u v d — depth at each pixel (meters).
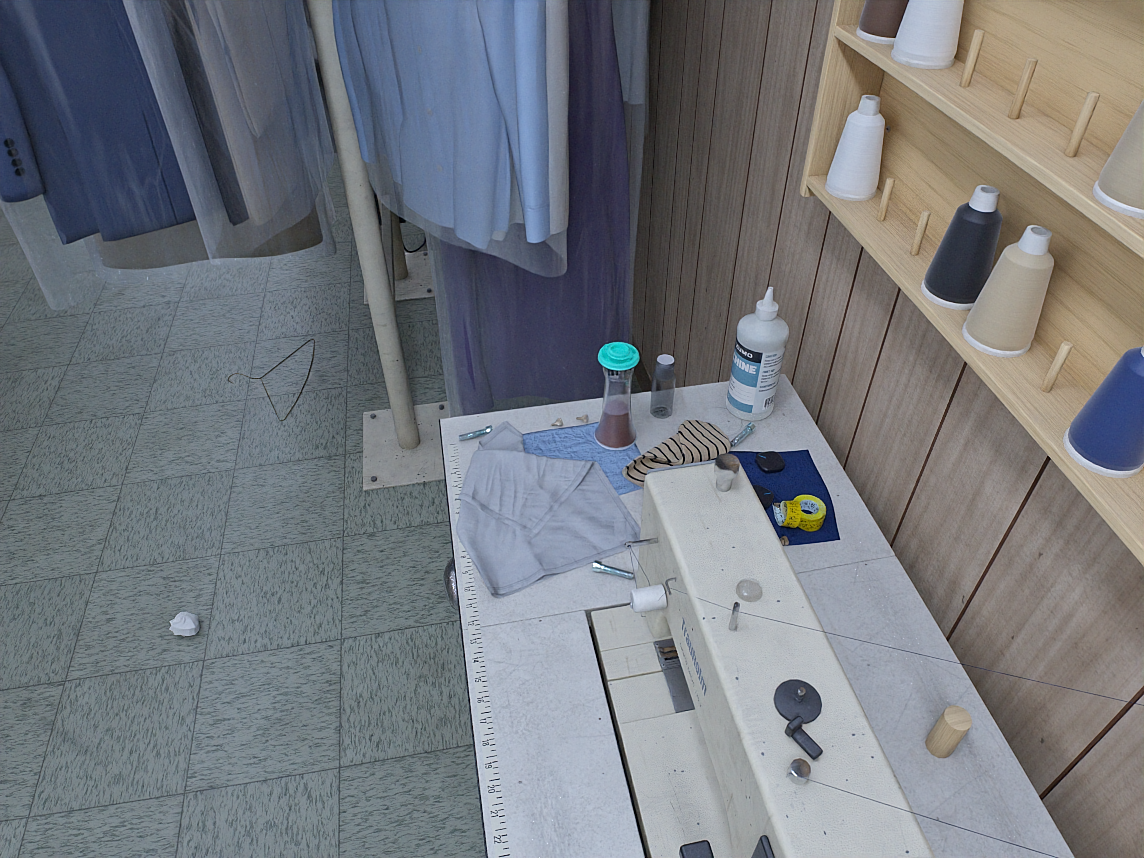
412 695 1.685
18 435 2.289
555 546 1.014
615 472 1.111
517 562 0.993
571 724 0.838
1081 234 0.662
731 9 1.359
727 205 1.517
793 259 1.263
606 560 0.999
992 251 0.738
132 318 2.728
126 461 2.208
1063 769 0.785
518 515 1.048
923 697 0.856
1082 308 0.673
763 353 1.101
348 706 1.666
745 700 0.561
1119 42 0.592
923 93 0.731
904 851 0.481
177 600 1.862
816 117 0.943
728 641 0.598
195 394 2.422
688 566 0.652
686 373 1.949
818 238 1.169
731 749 0.571
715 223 1.597
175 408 2.374
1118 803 0.713
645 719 0.842
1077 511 0.726
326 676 1.718
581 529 1.034
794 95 1.177
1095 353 0.665
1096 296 0.655
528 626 0.928
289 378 2.477
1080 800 0.764
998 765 0.798
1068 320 0.691
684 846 0.665
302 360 2.544
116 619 1.822
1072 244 0.673
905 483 1.023
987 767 0.797
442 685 1.703
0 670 1.718
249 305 2.779
